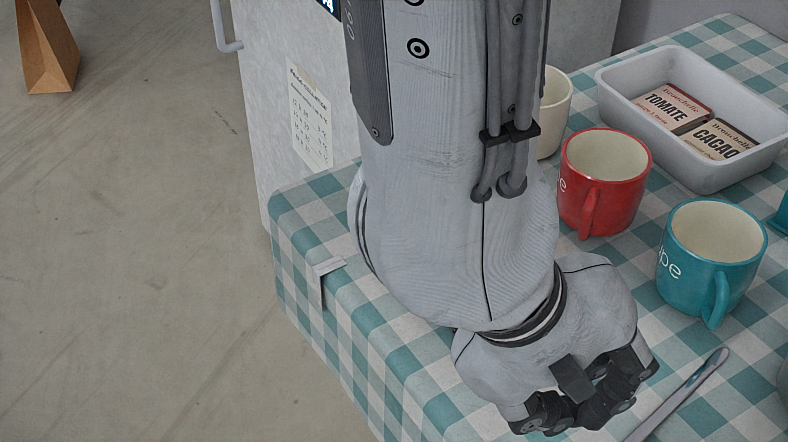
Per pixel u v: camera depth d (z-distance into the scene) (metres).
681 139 1.024
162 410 1.650
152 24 2.659
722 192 0.986
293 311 1.035
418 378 0.799
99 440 1.603
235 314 1.822
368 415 0.929
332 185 0.993
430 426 0.786
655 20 1.499
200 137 2.256
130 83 2.432
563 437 0.754
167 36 2.610
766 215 0.958
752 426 0.762
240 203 2.072
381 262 0.379
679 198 0.978
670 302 0.854
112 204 2.069
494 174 0.347
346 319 0.879
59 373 1.712
